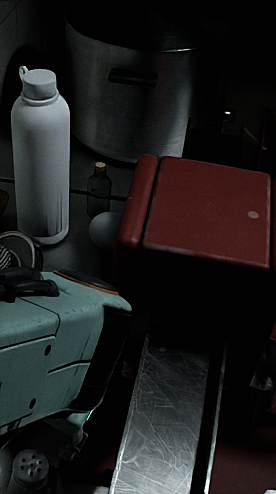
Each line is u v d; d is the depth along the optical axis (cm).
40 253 88.8
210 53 96.9
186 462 51.1
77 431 42.0
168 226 56.9
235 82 133.7
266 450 70.2
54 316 22.5
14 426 22.5
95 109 107.3
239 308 62.7
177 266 55.8
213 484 67.9
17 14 123.0
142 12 103.0
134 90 100.4
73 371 25.1
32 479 61.6
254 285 59.9
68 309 23.6
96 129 110.0
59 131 84.1
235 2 167.7
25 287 23.5
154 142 107.0
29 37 134.3
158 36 96.6
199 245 54.9
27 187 91.1
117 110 104.4
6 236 92.4
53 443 74.9
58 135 84.5
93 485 70.6
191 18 101.0
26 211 94.7
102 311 25.5
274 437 71.3
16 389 21.4
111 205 105.5
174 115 103.2
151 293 64.9
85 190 108.9
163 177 62.1
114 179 110.6
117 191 108.1
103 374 26.8
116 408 75.5
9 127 124.5
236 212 57.8
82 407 26.6
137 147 108.3
